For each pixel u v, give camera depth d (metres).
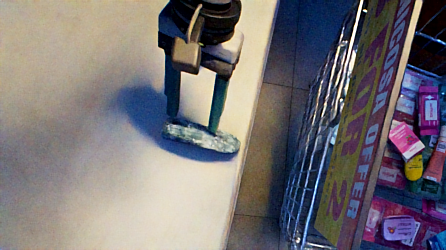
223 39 0.413
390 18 0.354
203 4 0.382
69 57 0.524
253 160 1.319
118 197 0.568
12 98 0.516
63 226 0.557
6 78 0.511
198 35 0.374
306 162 1.363
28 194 0.540
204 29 0.395
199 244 0.606
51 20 0.512
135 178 0.569
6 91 0.514
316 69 1.317
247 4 0.564
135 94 0.550
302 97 1.322
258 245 1.374
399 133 0.878
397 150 0.884
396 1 0.345
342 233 0.353
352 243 0.314
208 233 0.607
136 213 0.577
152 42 0.544
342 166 0.422
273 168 1.340
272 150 1.329
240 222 1.345
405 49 0.296
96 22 0.524
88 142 0.546
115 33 0.531
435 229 0.975
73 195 0.553
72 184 0.551
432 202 0.989
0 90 0.512
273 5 0.574
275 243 1.387
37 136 0.531
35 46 0.513
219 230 0.610
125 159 0.561
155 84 0.554
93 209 0.563
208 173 0.591
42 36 0.513
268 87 1.290
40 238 0.553
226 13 0.400
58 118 0.533
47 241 0.556
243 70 0.578
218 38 0.408
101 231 0.570
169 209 0.587
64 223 0.557
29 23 0.507
